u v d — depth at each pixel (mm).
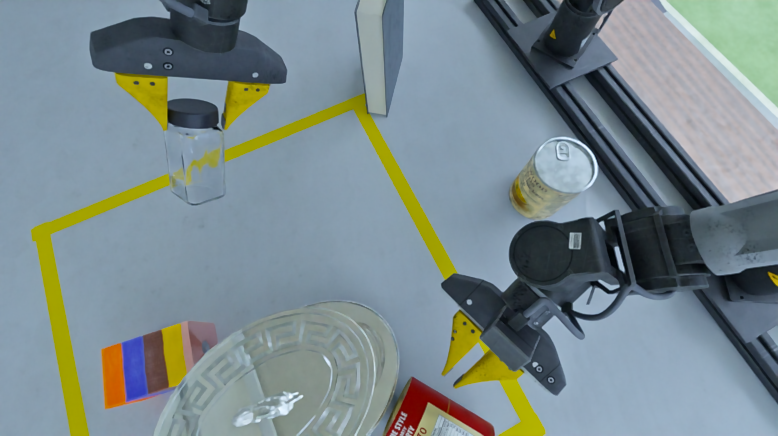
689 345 491
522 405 469
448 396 474
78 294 524
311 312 331
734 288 474
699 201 537
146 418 471
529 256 309
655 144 564
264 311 513
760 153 1497
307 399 307
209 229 554
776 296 470
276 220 558
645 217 311
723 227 268
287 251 541
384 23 436
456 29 677
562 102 592
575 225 292
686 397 470
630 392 473
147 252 544
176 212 564
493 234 545
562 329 500
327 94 633
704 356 486
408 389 414
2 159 599
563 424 462
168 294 523
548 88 593
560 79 592
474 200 564
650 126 568
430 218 555
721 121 1549
